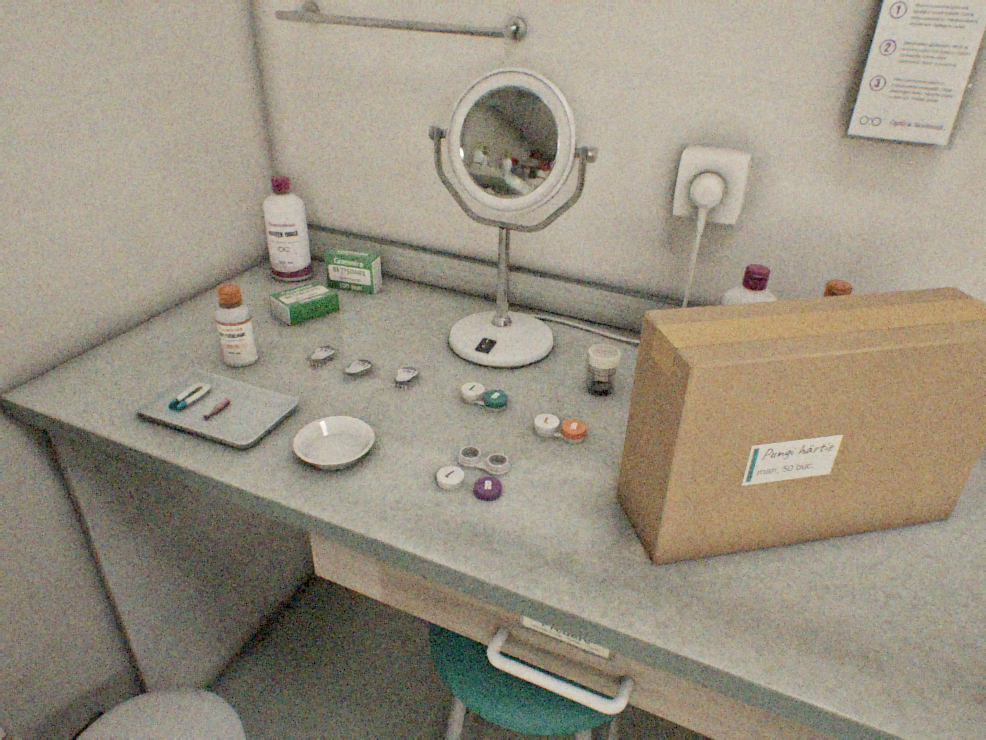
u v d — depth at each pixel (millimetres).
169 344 1014
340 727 1334
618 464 808
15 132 840
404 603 768
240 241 1217
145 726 910
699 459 617
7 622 986
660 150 955
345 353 1005
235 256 1214
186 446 816
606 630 619
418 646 1490
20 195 863
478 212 1116
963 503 767
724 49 867
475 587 668
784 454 637
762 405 601
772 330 618
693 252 930
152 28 969
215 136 1113
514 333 1014
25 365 920
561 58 954
